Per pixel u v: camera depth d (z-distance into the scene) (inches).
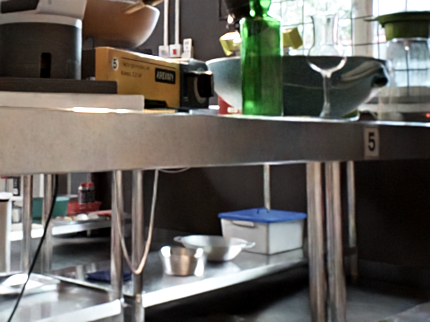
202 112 115.90
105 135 23.58
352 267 144.70
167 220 189.96
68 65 28.30
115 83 27.51
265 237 131.53
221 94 47.54
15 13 28.65
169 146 26.00
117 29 38.10
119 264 94.76
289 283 144.26
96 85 27.28
